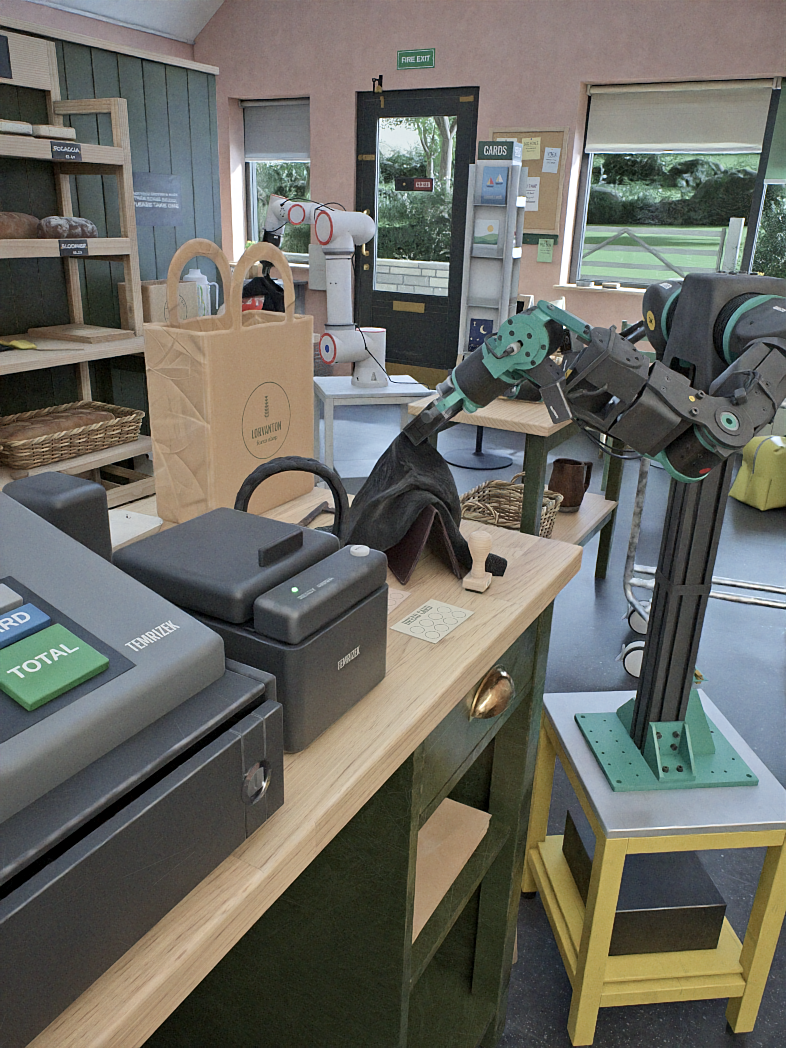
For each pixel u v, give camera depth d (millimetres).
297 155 6502
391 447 1017
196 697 527
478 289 4242
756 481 3948
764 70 4658
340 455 4643
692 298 1100
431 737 816
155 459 1080
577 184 5503
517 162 4058
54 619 514
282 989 1016
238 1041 1106
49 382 3018
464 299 4287
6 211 2732
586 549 3442
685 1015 1432
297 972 990
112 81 3005
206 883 517
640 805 1239
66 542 588
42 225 2581
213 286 3685
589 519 2850
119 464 3356
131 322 2887
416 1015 1296
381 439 4999
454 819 1162
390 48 5705
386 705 711
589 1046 1373
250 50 6255
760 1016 1435
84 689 470
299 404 1171
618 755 1337
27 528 589
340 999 963
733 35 4682
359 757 642
